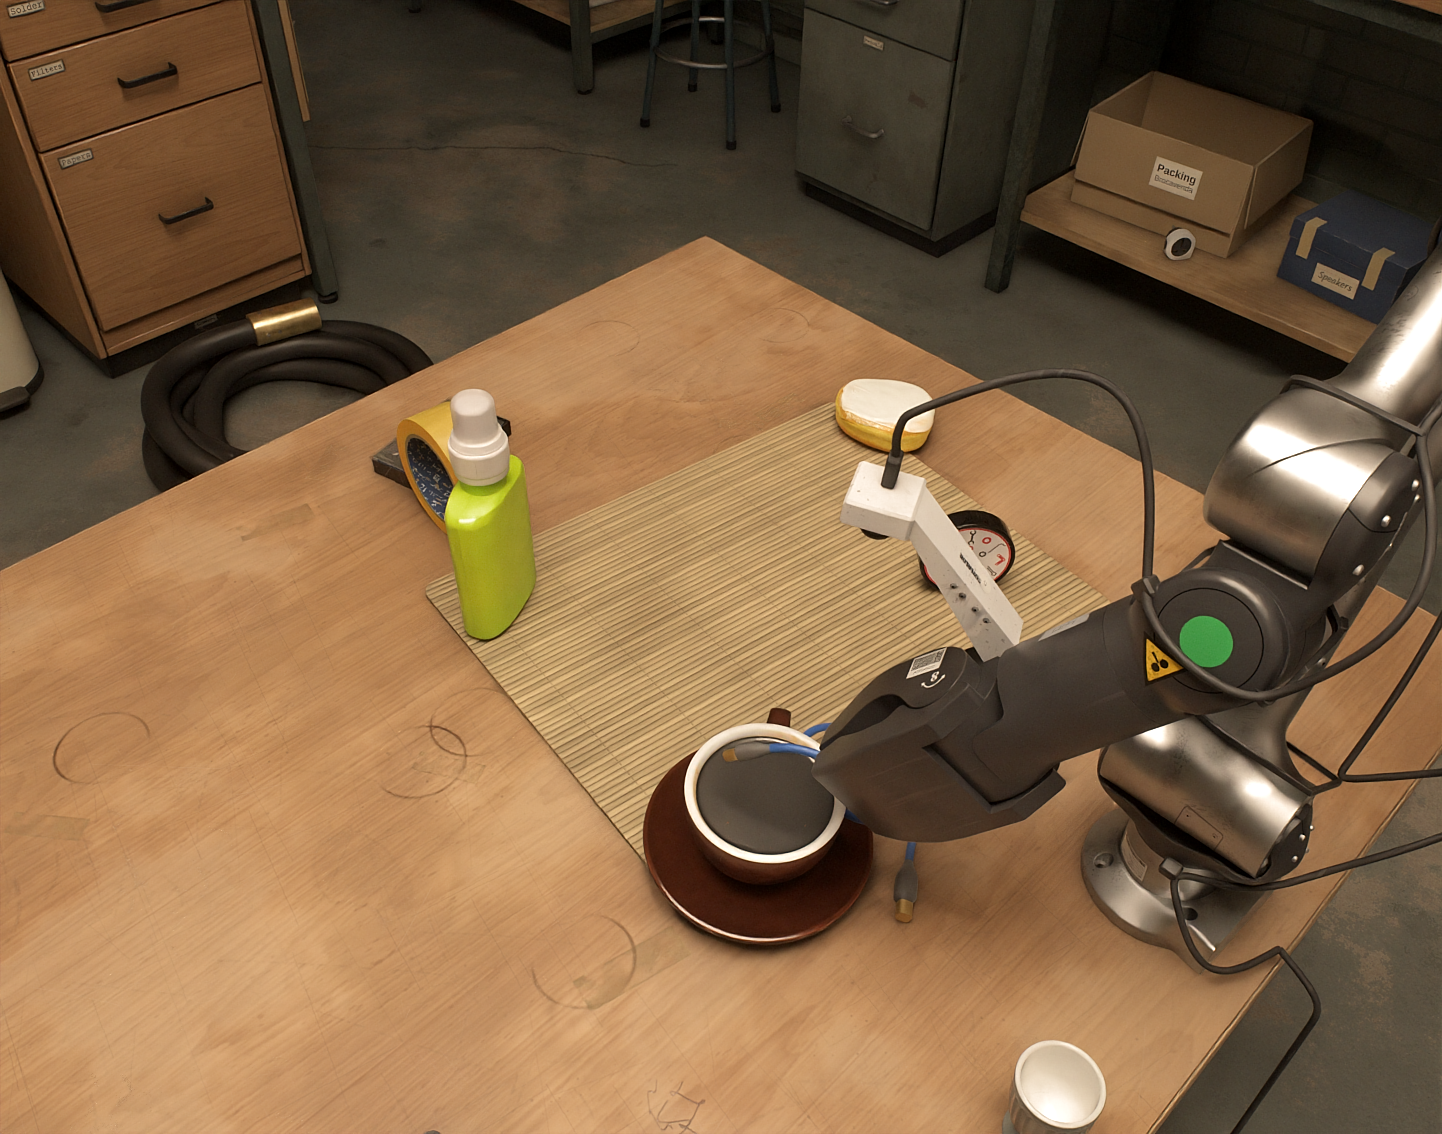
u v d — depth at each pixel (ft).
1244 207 8.410
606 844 2.824
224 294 8.596
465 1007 2.546
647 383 4.083
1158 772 2.507
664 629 3.280
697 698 3.114
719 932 2.594
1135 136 8.584
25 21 6.829
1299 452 1.798
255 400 8.340
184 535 3.521
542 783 2.939
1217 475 1.860
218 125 7.914
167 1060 2.455
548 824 2.859
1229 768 2.439
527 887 2.743
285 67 8.045
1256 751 2.433
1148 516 1.933
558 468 3.764
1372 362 1.875
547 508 3.634
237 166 8.141
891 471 2.095
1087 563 3.513
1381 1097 5.145
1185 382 8.696
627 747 3.001
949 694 2.181
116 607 3.319
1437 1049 5.295
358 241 9.823
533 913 2.698
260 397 8.364
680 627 3.286
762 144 11.158
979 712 2.175
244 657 3.202
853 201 9.997
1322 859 2.838
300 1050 2.476
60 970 2.584
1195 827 2.491
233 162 8.108
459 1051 2.481
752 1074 2.459
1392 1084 5.184
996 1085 2.454
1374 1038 5.327
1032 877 2.787
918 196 9.433
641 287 4.496
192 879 2.743
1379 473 1.758
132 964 2.598
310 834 2.830
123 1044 2.476
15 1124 2.358
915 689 2.279
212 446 7.491
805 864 2.564
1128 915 2.681
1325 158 9.226
